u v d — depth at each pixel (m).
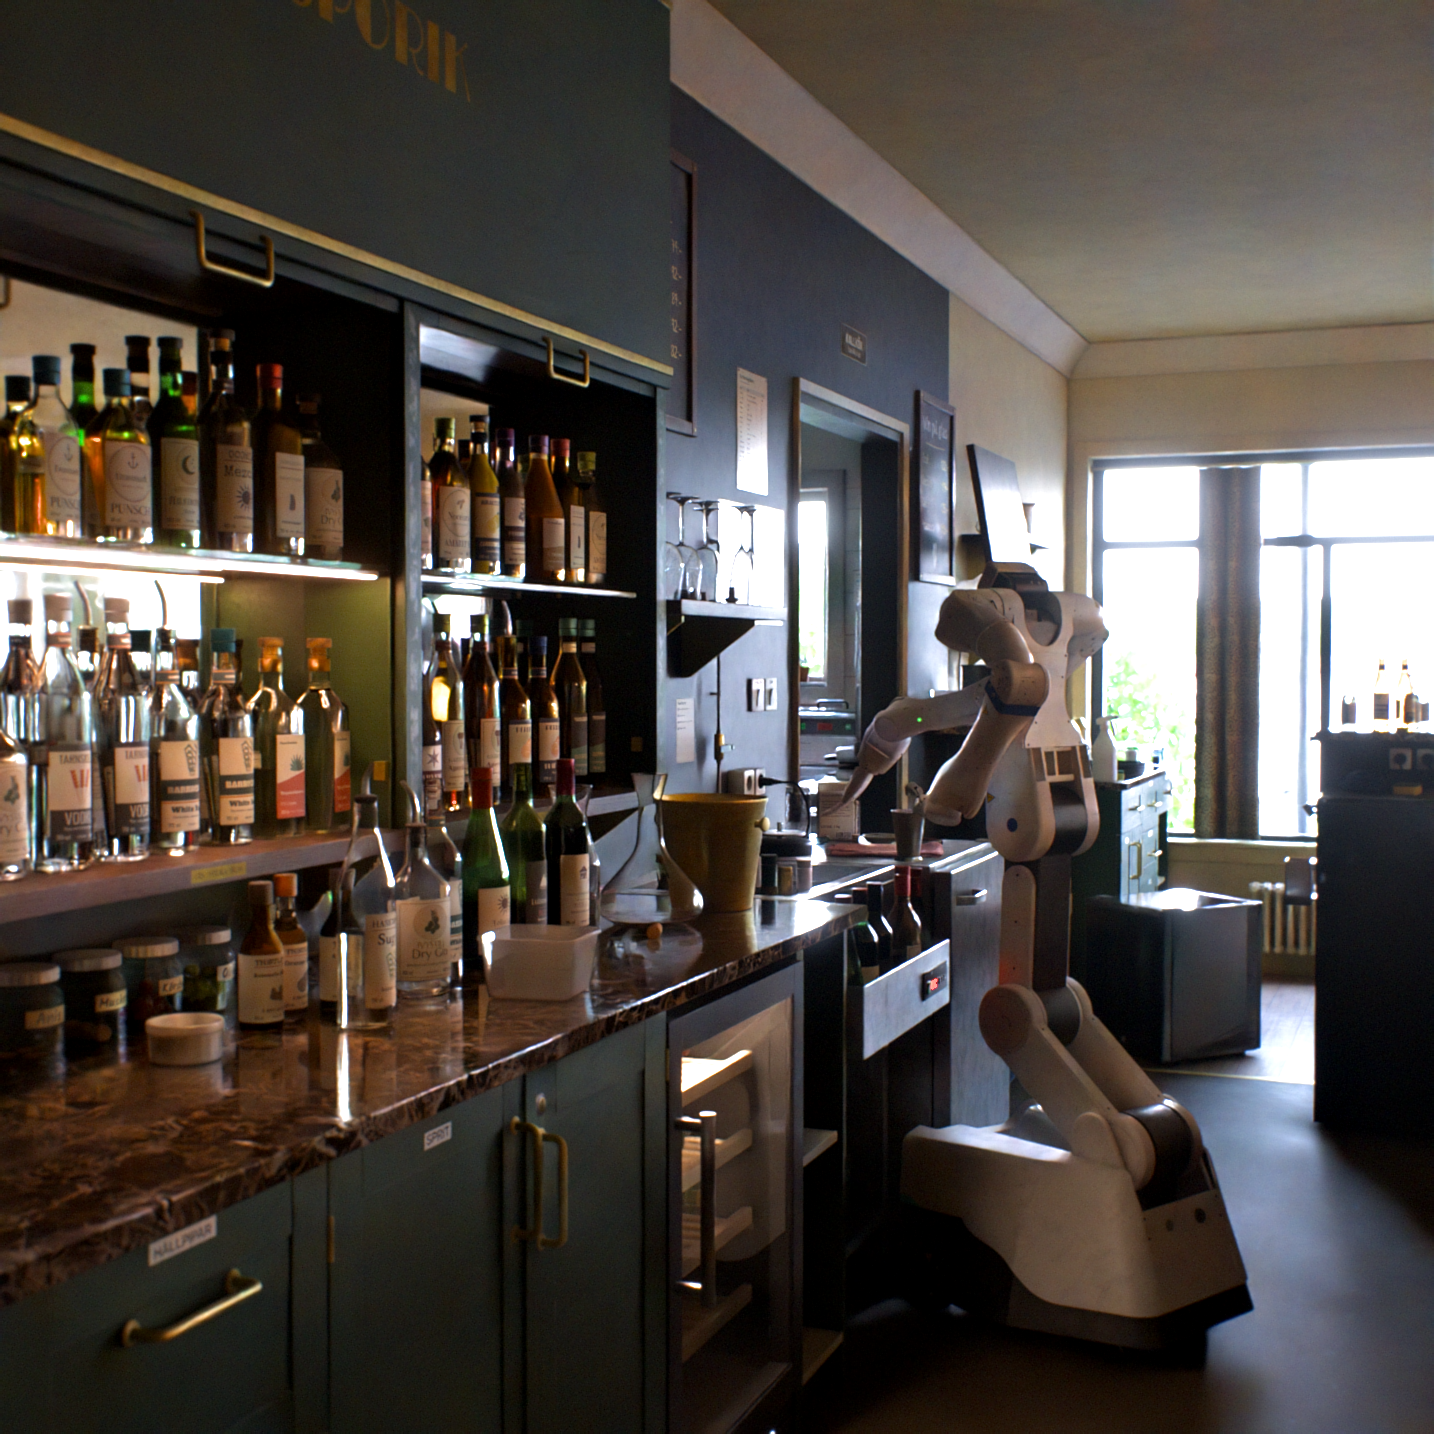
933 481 6.160
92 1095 1.936
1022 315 7.159
